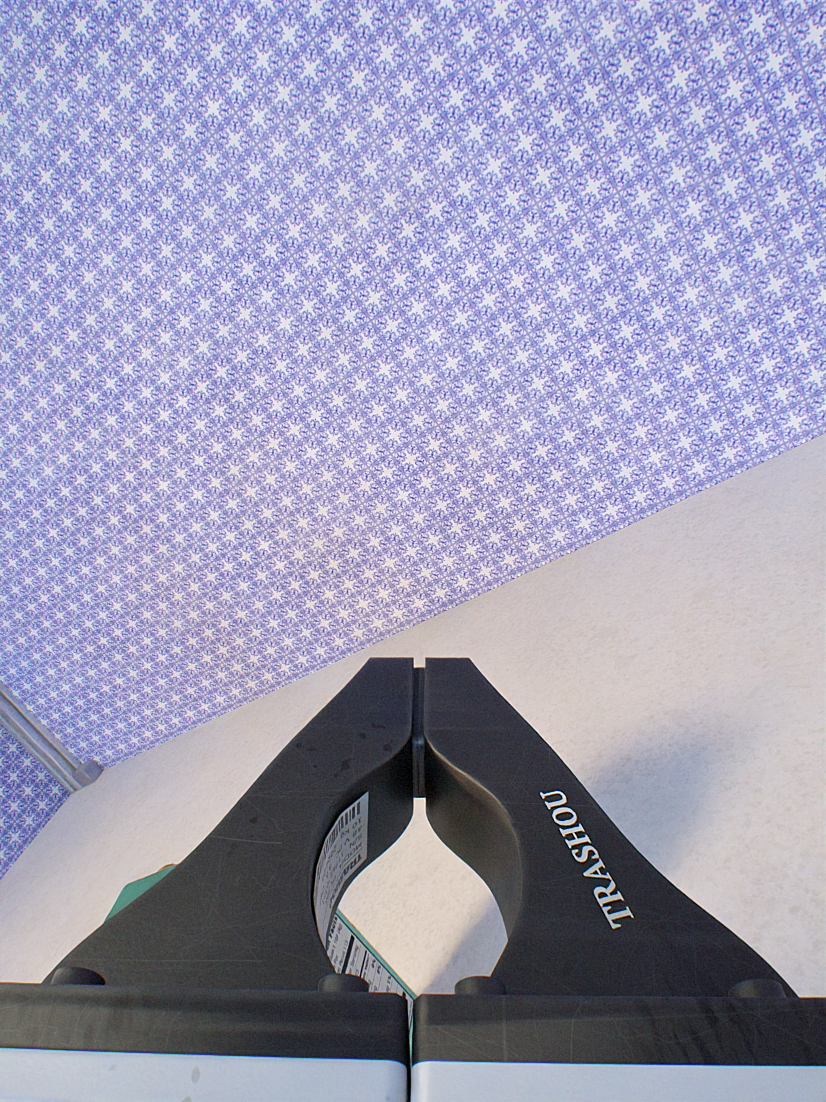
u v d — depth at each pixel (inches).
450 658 5.12
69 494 34.41
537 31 22.13
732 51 21.35
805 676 16.81
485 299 26.23
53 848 37.41
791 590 19.71
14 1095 2.46
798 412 25.78
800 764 14.88
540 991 3.06
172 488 33.00
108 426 32.16
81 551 35.92
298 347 28.58
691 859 14.54
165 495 33.26
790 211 22.96
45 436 33.13
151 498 33.51
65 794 43.39
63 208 27.91
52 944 28.22
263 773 4.19
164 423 31.48
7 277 29.78
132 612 37.13
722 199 23.20
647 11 21.33
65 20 24.74
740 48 21.27
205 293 28.33
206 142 25.68
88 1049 2.58
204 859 3.68
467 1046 2.57
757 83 21.58
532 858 3.65
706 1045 2.55
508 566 31.23
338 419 29.67
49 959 27.31
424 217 25.36
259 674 37.29
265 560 33.80
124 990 2.75
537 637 25.91
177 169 26.33
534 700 22.68
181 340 29.48
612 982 3.08
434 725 4.52
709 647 19.77
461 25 22.47
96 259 28.61
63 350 30.84
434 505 30.60
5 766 41.08
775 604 19.62
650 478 28.08
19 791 41.13
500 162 24.05
